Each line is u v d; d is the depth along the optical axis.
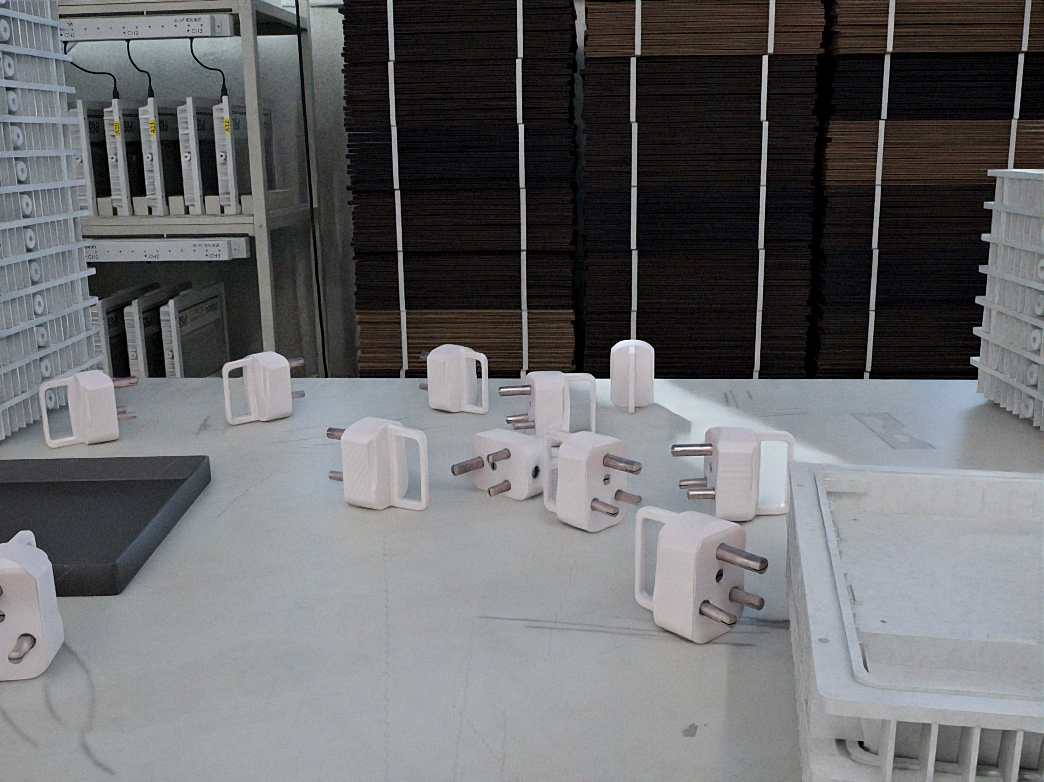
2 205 0.931
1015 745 0.350
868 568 0.523
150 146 2.476
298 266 3.044
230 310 3.091
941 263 2.381
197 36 2.271
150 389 1.146
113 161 2.480
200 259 2.392
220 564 0.665
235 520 0.743
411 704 0.496
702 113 2.348
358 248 2.465
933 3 2.243
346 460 0.752
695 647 0.548
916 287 2.403
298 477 0.837
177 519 0.737
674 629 0.552
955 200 2.346
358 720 0.483
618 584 0.628
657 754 0.453
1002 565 0.523
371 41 2.364
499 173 2.392
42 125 1.008
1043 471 0.825
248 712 0.491
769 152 2.355
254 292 3.072
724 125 2.351
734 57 2.315
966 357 2.430
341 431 0.773
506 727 0.476
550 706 0.493
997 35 2.255
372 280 2.498
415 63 2.372
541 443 0.777
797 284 2.417
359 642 0.559
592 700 0.498
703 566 0.537
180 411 1.050
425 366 2.537
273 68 2.909
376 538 0.706
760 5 2.280
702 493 0.718
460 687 0.511
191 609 0.601
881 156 2.335
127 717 0.487
